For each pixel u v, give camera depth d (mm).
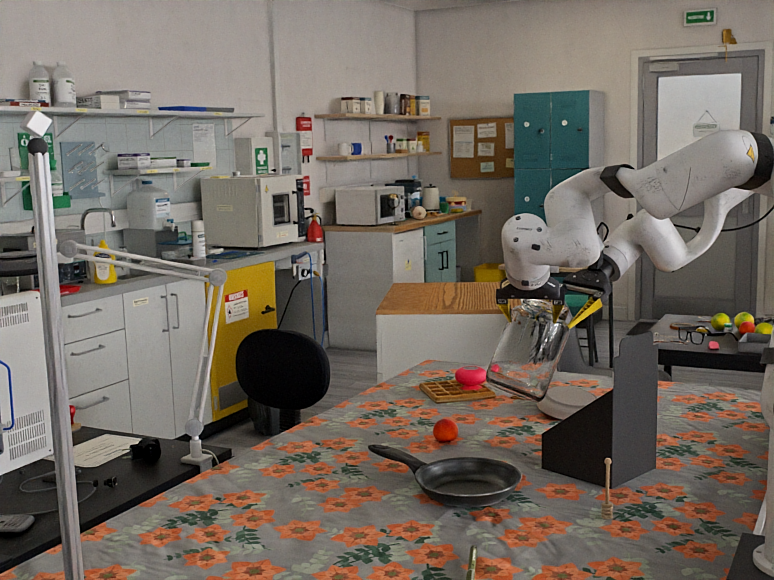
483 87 7833
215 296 4653
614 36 7283
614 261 1881
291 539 1591
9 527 1797
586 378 2608
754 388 5412
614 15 7259
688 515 1644
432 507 1714
